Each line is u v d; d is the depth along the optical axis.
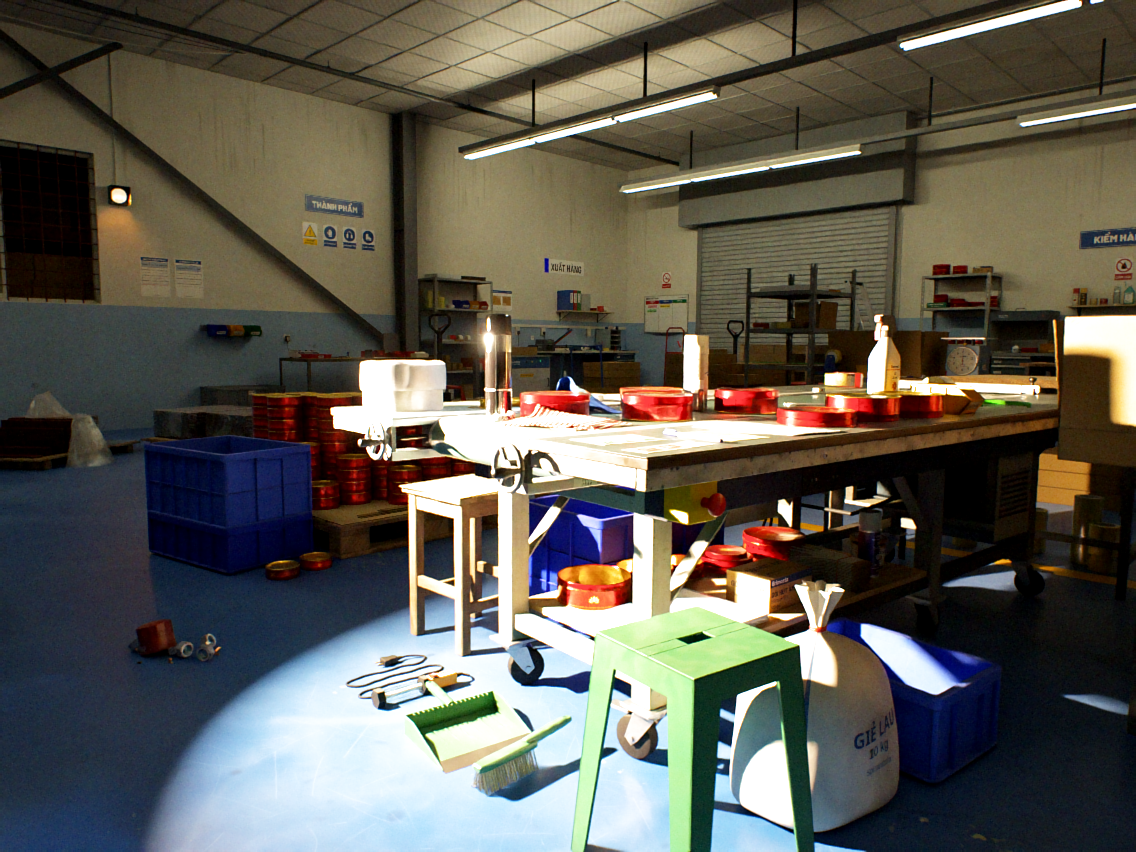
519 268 12.255
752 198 11.775
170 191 8.643
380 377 2.004
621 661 1.368
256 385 9.423
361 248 10.321
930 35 6.040
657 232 13.491
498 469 1.398
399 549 3.622
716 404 2.145
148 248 8.531
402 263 10.717
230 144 9.054
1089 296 9.201
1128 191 8.875
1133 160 8.825
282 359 9.312
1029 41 7.850
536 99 9.823
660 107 7.793
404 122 10.345
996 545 2.909
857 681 1.548
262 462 3.294
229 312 9.188
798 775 1.371
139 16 7.165
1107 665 2.350
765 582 2.099
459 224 11.393
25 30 7.623
